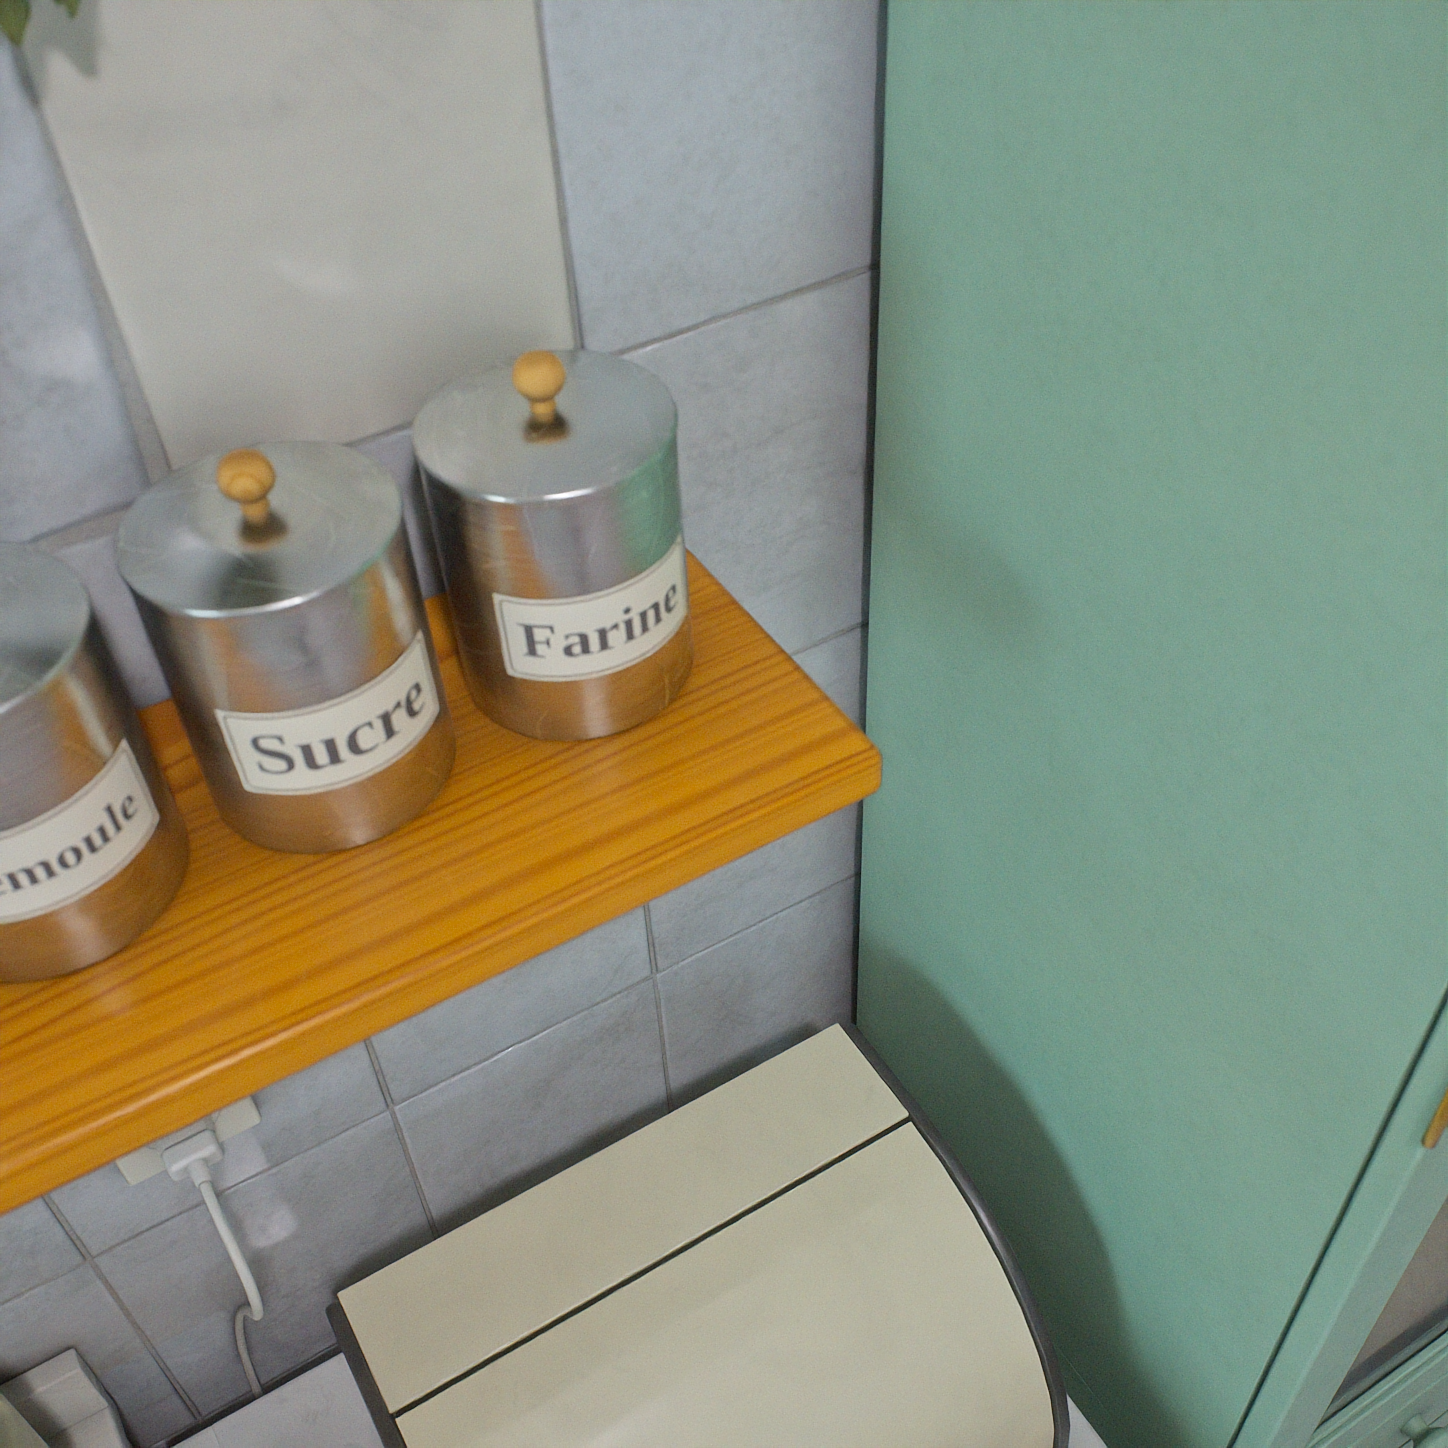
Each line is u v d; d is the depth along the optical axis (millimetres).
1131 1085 918
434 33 636
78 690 578
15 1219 927
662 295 773
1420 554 571
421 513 775
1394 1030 690
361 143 647
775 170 764
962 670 899
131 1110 596
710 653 764
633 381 678
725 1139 1010
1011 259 711
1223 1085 830
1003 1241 981
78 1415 1042
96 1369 1057
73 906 617
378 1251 1152
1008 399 756
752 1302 943
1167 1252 962
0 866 588
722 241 772
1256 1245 866
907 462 861
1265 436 616
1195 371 636
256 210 641
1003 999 1023
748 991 1206
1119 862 833
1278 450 612
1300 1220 817
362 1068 1013
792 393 858
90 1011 626
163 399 669
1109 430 698
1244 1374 937
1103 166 635
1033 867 918
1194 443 653
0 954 623
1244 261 589
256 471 598
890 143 757
